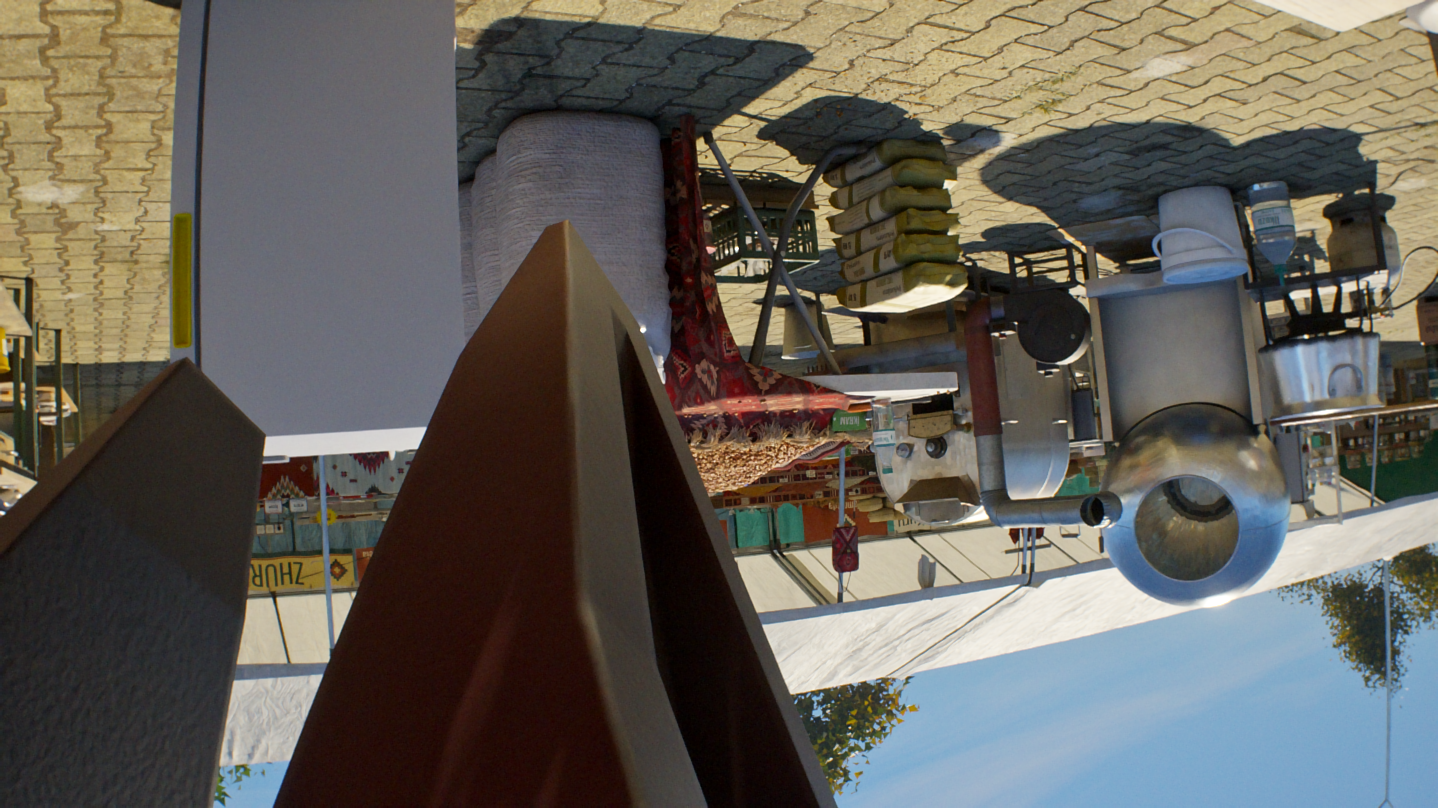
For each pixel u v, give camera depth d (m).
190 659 0.075
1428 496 13.700
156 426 0.077
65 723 0.064
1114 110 3.209
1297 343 4.320
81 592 0.067
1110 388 5.127
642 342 0.076
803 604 13.400
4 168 2.685
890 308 3.624
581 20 2.361
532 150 2.861
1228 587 4.785
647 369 0.072
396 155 1.717
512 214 2.882
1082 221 4.704
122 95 2.373
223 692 0.078
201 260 1.634
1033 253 5.338
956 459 6.077
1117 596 12.027
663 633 0.062
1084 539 16.018
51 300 4.308
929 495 6.023
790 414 3.523
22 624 0.062
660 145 3.176
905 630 10.786
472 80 2.637
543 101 2.839
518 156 2.876
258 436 0.087
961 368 6.068
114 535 0.071
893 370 6.261
